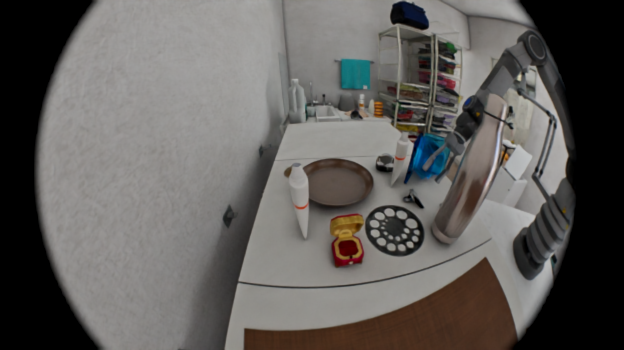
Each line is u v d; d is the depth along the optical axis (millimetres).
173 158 252
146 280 136
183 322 171
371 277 236
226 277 385
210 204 375
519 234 178
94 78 55
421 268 226
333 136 752
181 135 274
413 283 207
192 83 288
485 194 163
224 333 277
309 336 161
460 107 1955
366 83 1780
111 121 107
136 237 145
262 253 296
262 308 203
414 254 254
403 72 1713
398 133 762
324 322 181
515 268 132
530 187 623
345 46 1610
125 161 140
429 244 263
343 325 172
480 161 157
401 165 394
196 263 278
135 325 68
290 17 1415
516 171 766
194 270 265
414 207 356
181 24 190
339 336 157
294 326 178
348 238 287
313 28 1498
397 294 199
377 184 446
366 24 1415
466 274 175
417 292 190
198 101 321
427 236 280
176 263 219
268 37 892
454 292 159
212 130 394
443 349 81
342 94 1828
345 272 252
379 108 1573
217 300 310
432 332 118
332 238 317
